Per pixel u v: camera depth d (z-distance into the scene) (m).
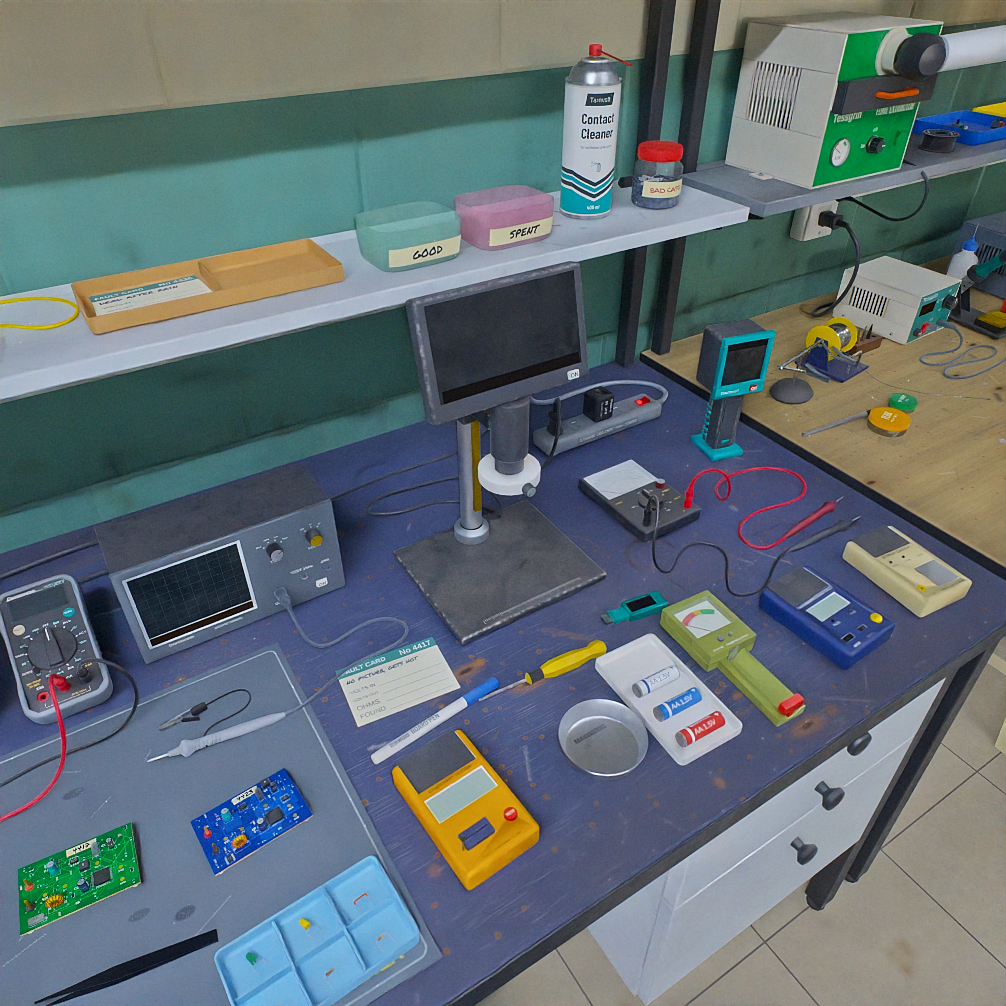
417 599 0.860
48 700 0.710
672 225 0.957
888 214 1.528
